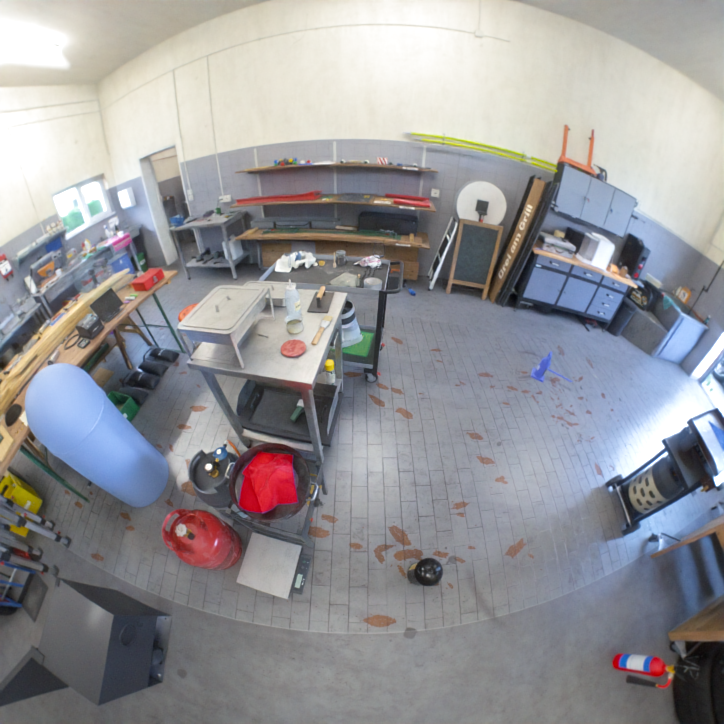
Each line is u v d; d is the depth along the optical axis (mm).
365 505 1480
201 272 3749
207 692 619
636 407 1883
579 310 2709
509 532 1299
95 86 1554
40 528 822
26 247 1721
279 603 1064
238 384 2139
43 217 1888
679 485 817
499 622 925
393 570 1207
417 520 1406
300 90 2053
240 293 1159
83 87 1395
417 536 1338
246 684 702
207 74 1832
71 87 1234
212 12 1101
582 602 871
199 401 2002
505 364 2322
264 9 1214
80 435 865
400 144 2396
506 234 2851
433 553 1262
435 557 1244
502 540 1270
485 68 1509
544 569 1094
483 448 1727
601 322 2979
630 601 743
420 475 1610
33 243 1776
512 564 1157
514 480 1539
